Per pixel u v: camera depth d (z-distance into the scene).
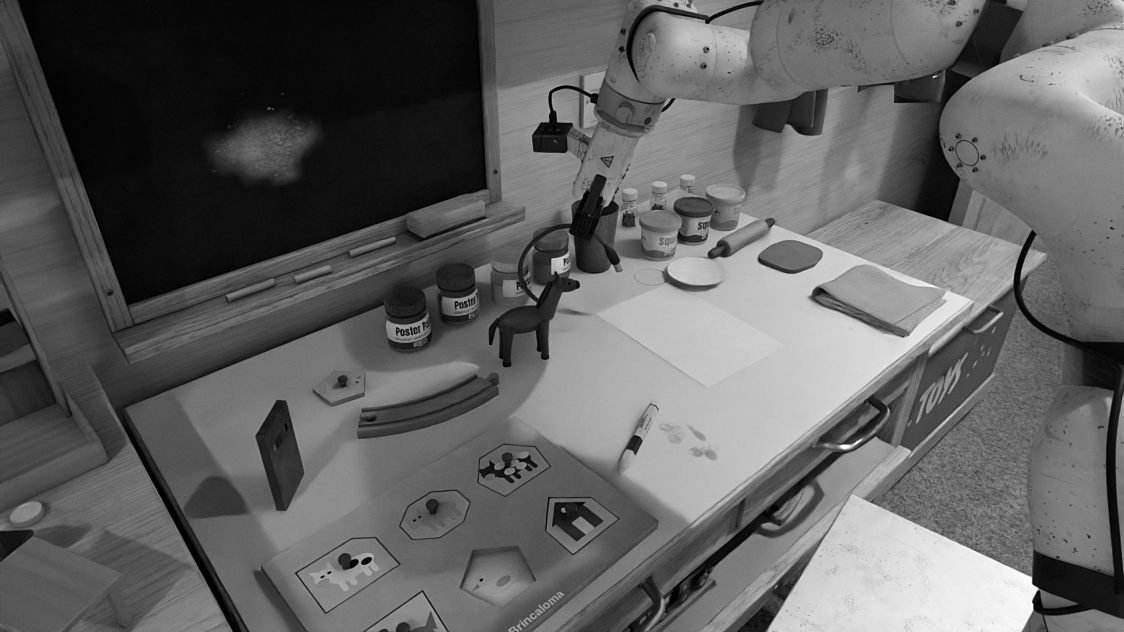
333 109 0.901
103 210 0.775
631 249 1.192
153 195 0.803
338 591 0.628
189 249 0.852
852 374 0.900
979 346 1.702
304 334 1.013
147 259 0.825
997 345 1.822
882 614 0.740
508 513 0.701
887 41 0.482
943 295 1.028
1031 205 0.416
